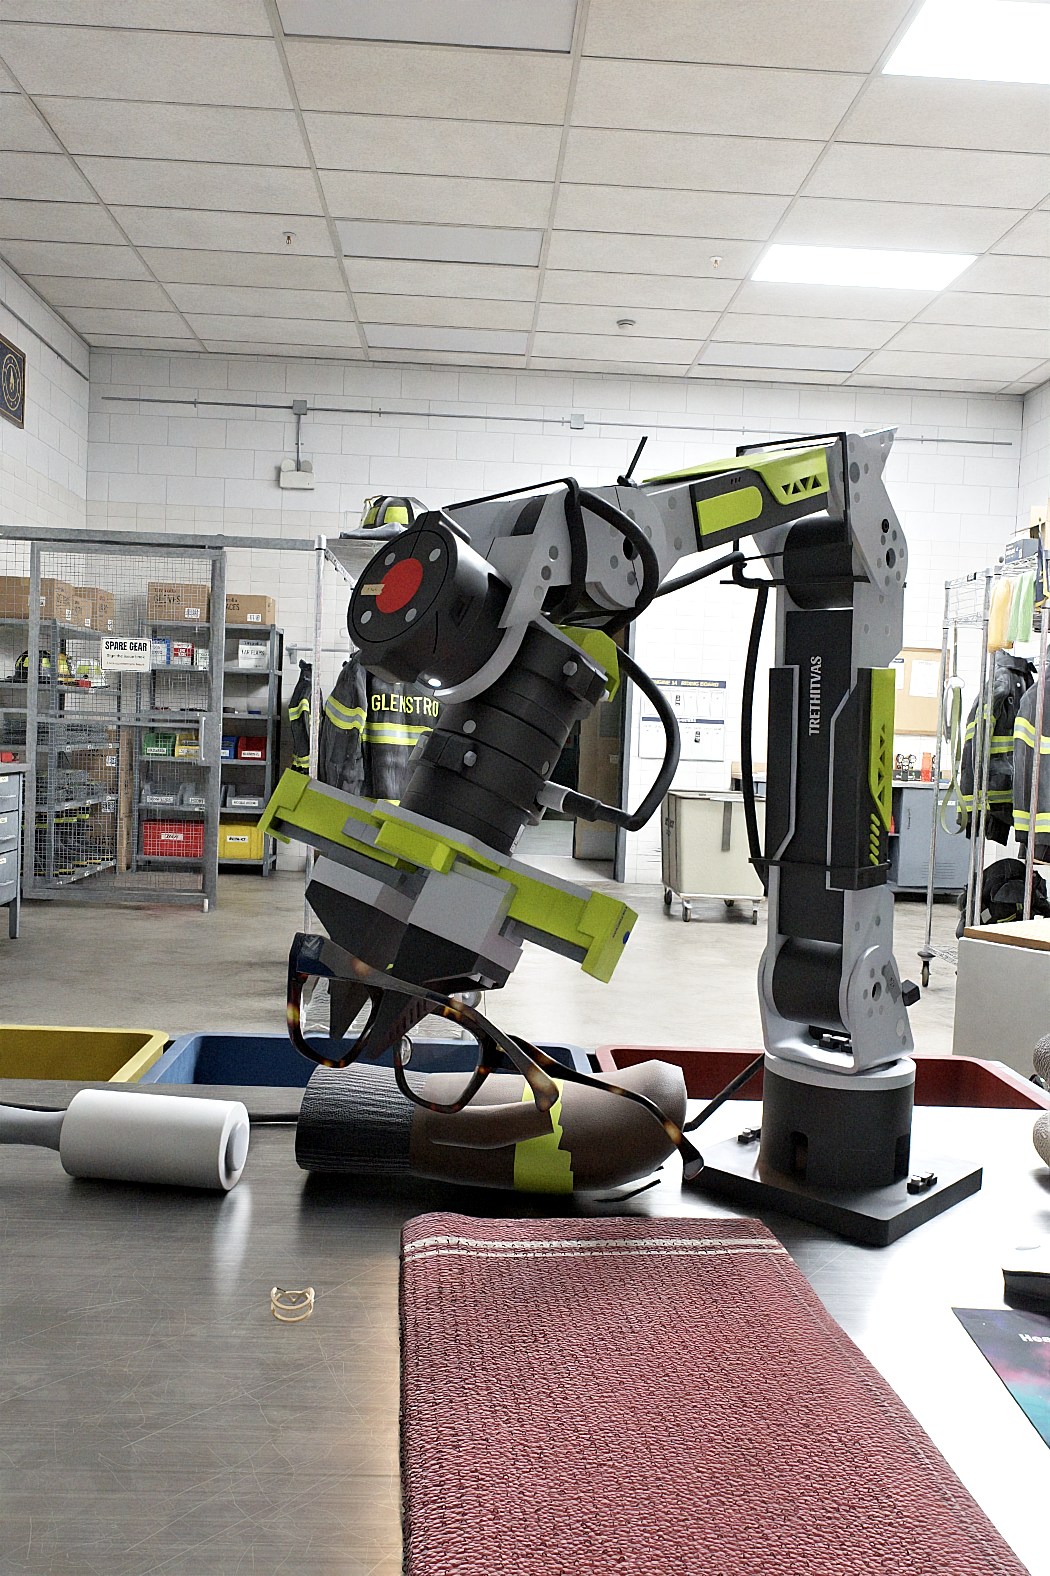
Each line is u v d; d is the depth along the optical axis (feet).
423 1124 2.552
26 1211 2.393
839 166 20.153
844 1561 1.425
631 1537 1.452
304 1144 2.551
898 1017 2.646
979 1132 3.128
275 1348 1.913
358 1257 2.250
